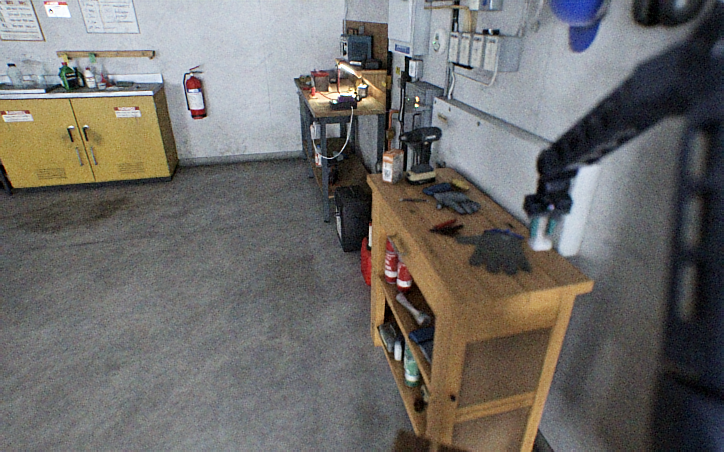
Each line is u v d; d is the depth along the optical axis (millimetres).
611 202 1122
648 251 1027
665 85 556
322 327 2195
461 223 1372
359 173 3644
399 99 2764
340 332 2162
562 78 1254
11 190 3698
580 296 1277
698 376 404
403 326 1557
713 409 385
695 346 417
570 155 845
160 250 2877
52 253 2832
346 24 4017
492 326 1110
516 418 1342
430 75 2221
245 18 3967
